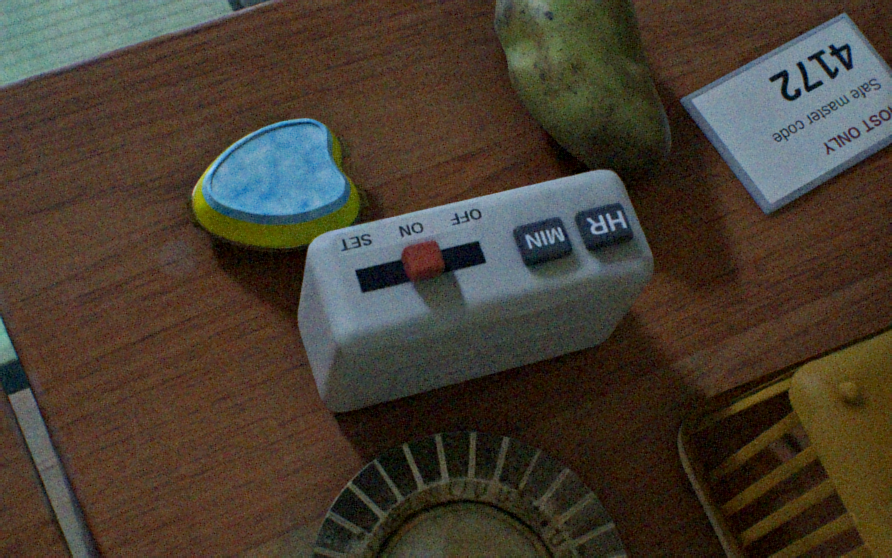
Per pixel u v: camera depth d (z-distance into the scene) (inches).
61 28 55.55
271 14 22.39
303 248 20.35
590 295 18.48
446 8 22.96
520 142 22.21
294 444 19.75
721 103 22.97
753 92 23.15
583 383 20.80
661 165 21.42
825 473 20.86
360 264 17.86
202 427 19.64
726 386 21.15
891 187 22.99
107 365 19.77
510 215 18.47
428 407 20.28
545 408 20.55
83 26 55.74
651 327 21.33
